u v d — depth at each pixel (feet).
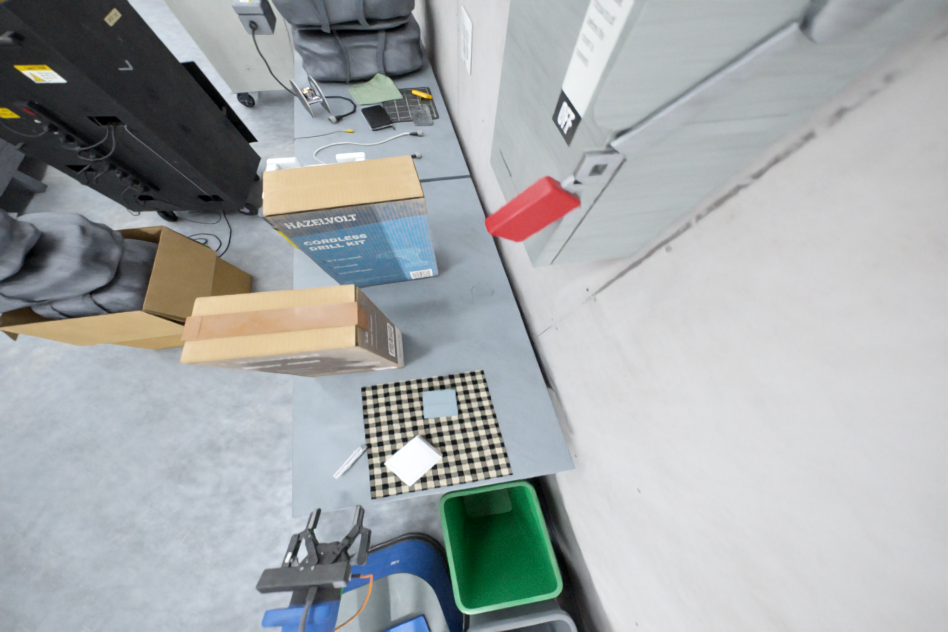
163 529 4.142
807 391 0.703
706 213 0.846
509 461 2.196
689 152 0.644
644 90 0.475
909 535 0.587
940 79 0.442
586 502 2.423
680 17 0.381
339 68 4.034
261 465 4.492
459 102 3.636
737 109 0.539
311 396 2.391
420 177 3.484
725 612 1.141
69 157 4.650
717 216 0.819
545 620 2.543
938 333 0.496
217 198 6.064
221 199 6.053
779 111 0.558
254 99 8.534
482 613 2.751
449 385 2.432
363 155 2.805
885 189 0.517
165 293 3.906
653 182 0.731
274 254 6.182
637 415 1.420
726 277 0.833
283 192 1.704
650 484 1.445
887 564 0.631
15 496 4.302
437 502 4.299
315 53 3.854
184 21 6.331
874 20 0.395
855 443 0.637
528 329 2.934
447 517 2.941
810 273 0.646
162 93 4.449
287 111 8.298
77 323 3.628
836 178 0.573
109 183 5.224
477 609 2.571
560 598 3.849
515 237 0.817
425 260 2.501
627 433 1.547
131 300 3.722
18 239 2.830
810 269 0.644
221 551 4.040
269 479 4.413
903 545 0.599
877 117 0.507
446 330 2.646
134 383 5.013
